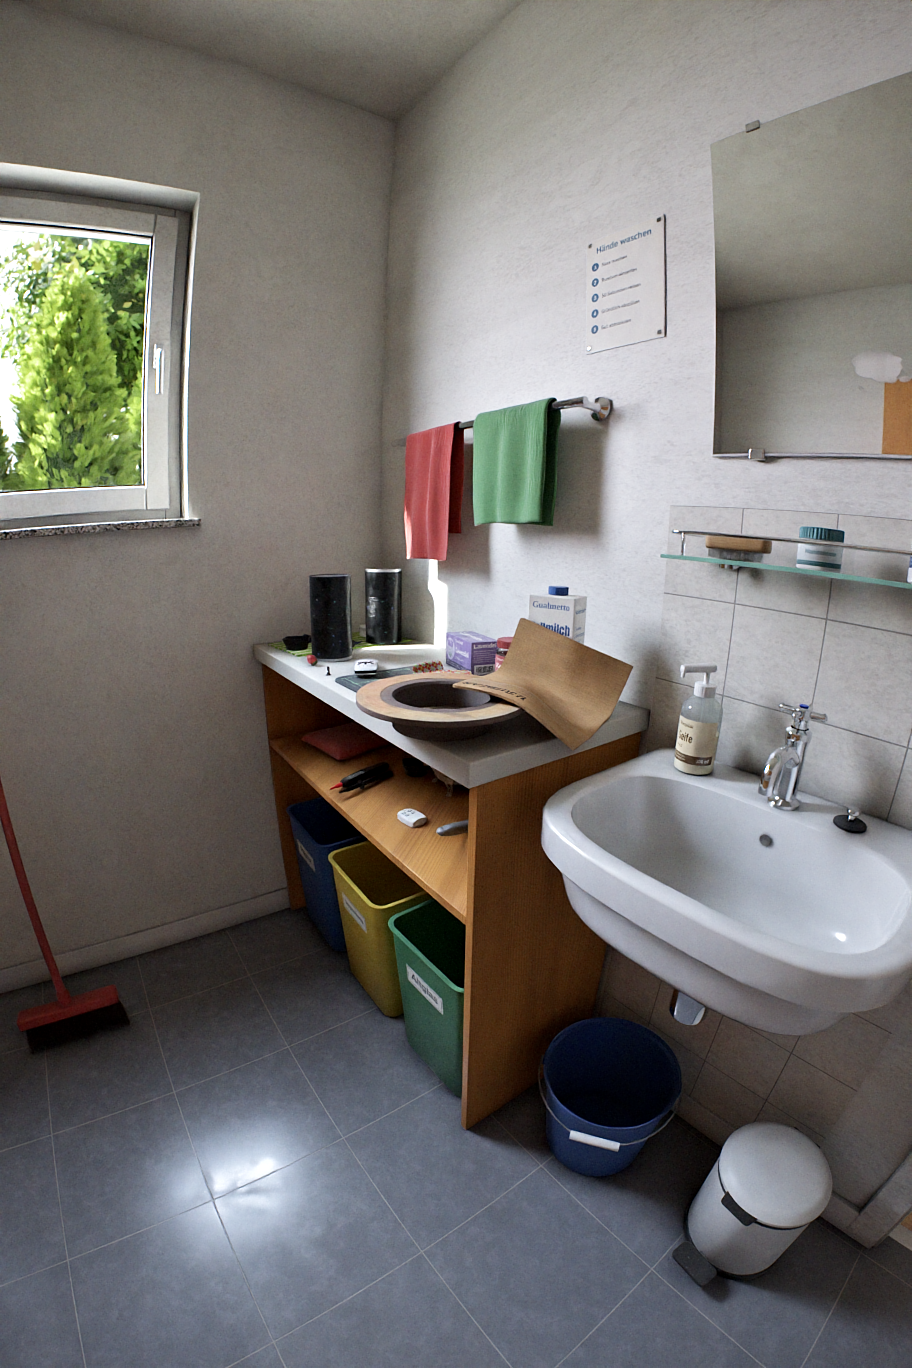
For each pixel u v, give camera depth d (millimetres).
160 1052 1101
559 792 747
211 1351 521
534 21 772
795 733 664
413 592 1533
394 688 874
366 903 1179
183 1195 774
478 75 936
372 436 1524
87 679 1203
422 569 1479
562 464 1030
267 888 1673
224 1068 1091
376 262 1357
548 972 998
